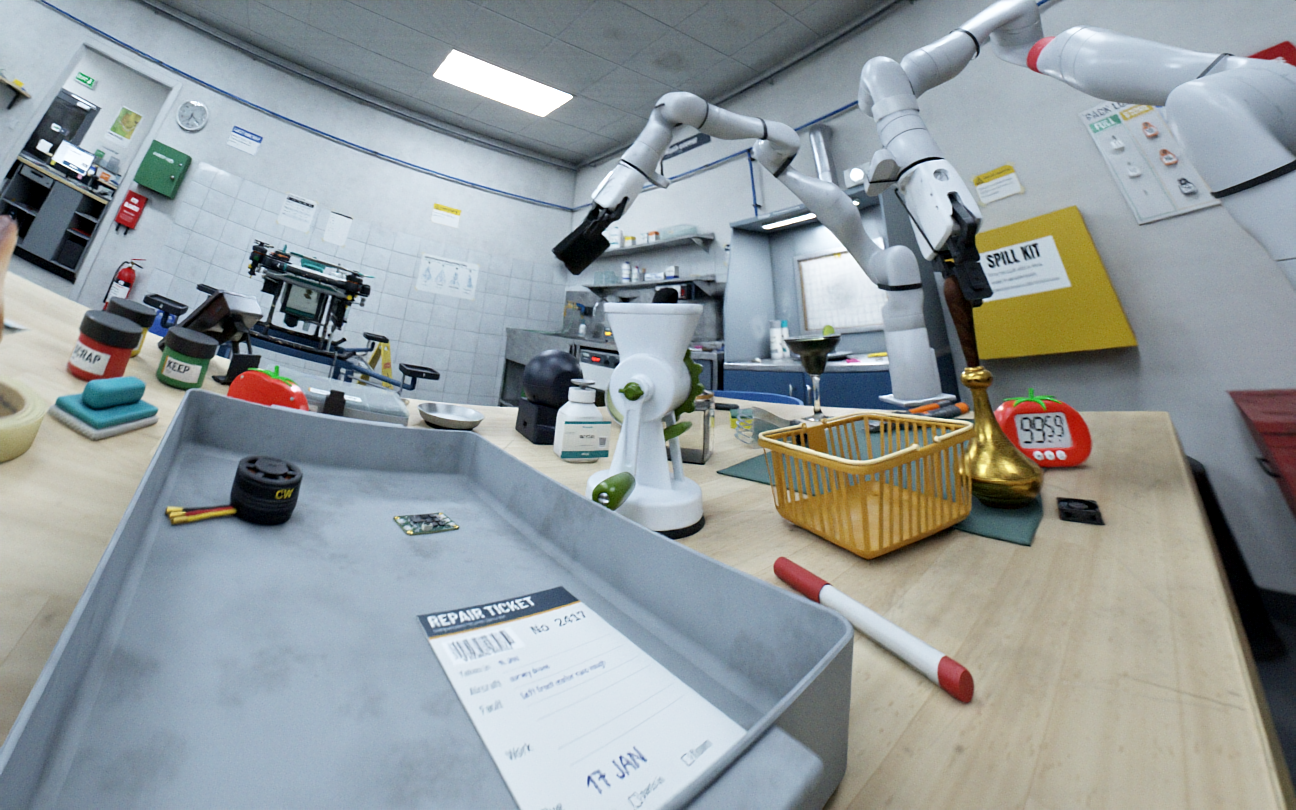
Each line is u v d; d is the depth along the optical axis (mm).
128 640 64
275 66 3954
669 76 3346
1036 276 948
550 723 70
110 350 268
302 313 1867
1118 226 866
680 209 3297
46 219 2772
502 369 3334
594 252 809
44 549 82
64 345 283
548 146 4747
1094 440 207
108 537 105
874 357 1289
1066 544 108
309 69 4127
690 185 3328
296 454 256
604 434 419
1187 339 555
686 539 213
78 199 3052
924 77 523
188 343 352
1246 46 648
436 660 95
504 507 251
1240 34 671
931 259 363
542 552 192
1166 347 593
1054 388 811
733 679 84
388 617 115
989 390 994
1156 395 557
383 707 70
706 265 2782
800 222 2099
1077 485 156
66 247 2792
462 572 161
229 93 3528
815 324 1762
